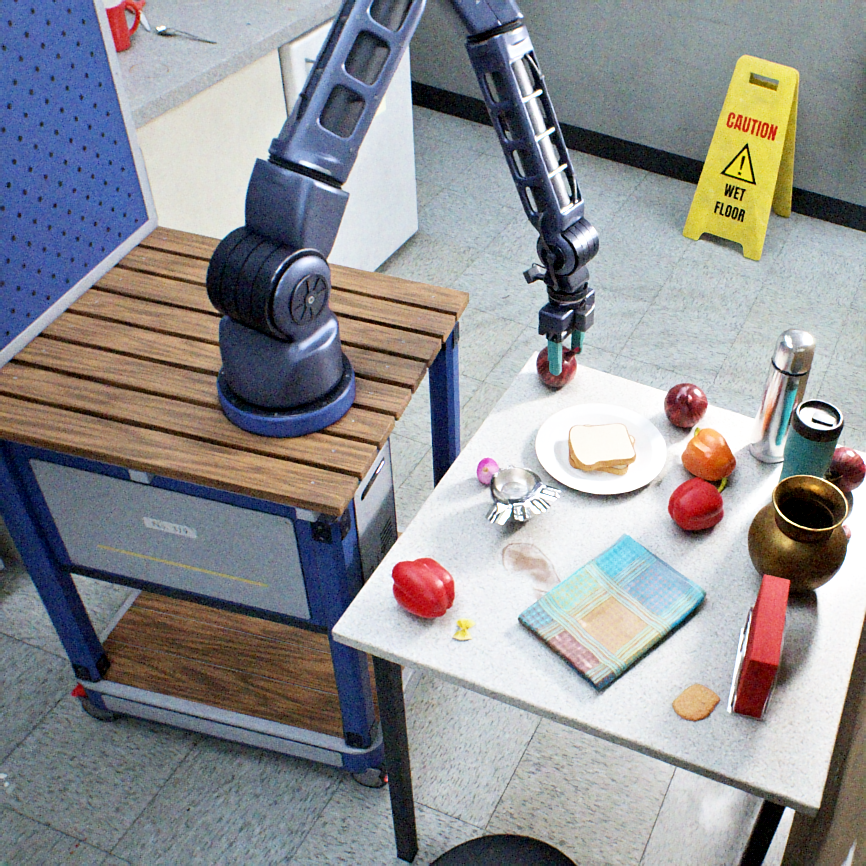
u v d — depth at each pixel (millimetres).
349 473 1506
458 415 2021
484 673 1392
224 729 1956
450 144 3949
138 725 2072
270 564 1621
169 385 1584
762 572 1509
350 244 3028
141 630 2047
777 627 1346
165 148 2236
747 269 3559
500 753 2122
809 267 3615
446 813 2015
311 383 1504
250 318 1415
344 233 2976
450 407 1974
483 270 3367
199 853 1903
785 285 3514
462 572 1513
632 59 3720
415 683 2097
